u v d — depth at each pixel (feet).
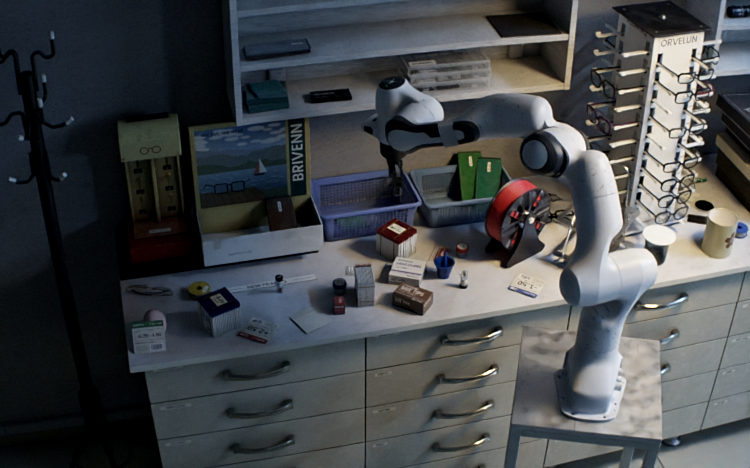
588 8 10.296
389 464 10.478
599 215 7.898
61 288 9.542
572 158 7.964
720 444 11.789
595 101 10.978
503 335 9.820
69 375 11.358
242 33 9.550
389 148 9.229
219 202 10.010
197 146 9.603
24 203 9.995
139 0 9.121
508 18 9.893
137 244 9.763
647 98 9.614
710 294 10.250
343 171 10.721
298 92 9.758
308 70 9.942
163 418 9.387
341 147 10.551
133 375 11.579
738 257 10.156
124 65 9.450
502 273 9.942
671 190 9.947
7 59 9.094
